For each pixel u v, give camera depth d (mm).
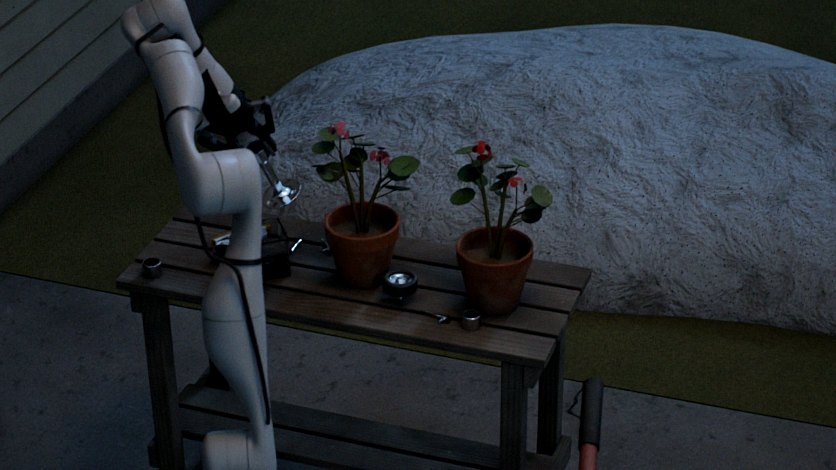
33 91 4617
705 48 4714
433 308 3127
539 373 3061
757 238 4109
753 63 4502
